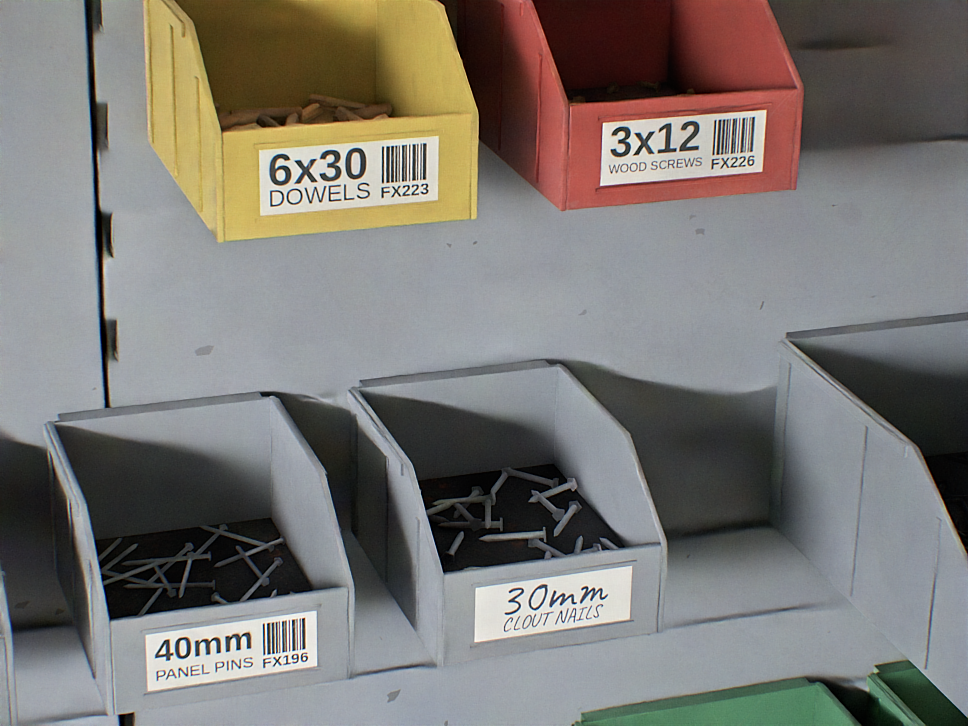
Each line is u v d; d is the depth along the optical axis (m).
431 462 1.104
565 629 1.003
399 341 1.090
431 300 1.076
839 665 1.247
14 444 1.035
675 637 1.191
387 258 1.073
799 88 0.944
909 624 1.048
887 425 1.049
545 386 1.108
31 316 1.027
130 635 0.935
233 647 0.952
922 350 1.172
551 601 0.995
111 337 1.043
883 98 1.128
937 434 1.195
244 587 1.020
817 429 1.117
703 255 1.127
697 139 0.936
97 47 0.992
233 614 0.947
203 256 1.043
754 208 1.127
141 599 1.008
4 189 1.002
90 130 1.005
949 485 1.164
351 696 1.141
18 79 0.986
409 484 0.999
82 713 1.108
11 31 0.967
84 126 0.992
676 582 1.192
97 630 0.948
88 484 1.050
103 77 0.998
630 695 1.209
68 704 1.104
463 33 1.018
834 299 1.161
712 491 1.179
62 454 1.003
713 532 1.189
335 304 1.061
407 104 0.983
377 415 1.085
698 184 0.944
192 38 0.893
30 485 1.056
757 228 1.131
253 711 1.126
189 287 1.046
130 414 1.044
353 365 1.087
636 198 0.938
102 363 1.047
